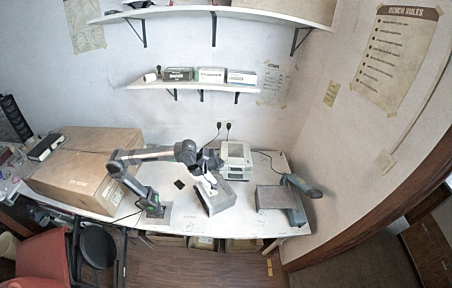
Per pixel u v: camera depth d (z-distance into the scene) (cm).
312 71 84.9
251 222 79.0
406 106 34.6
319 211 83.6
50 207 86.7
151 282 99.6
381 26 37.7
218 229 75.1
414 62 28.6
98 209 66.9
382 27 37.4
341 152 70.4
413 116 31.7
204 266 115.6
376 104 48.0
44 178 58.8
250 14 53.2
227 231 74.5
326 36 69.7
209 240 131.4
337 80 72.1
